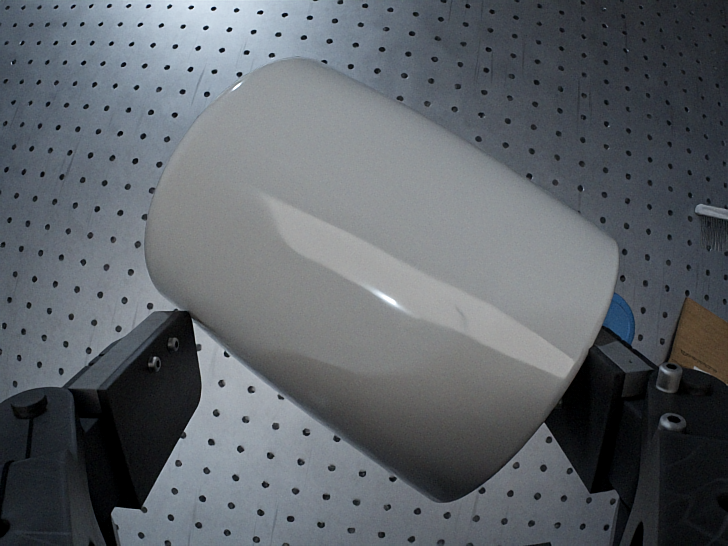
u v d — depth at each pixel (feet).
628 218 1.309
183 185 0.263
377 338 0.242
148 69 1.338
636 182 1.326
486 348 0.231
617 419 0.205
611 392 0.203
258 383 1.217
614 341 0.234
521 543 1.171
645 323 1.266
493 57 1.370
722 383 0.174
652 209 1.316
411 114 0.295
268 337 0.267
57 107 1.315
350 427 0.276
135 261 1.253
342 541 1.163
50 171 1.284
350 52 1.358
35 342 1.211
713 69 1.407
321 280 0.245
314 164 0.253
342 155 0.255
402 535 1.169
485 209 0.252
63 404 0.174
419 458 0.258
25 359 1.203
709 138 1.362
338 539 1.164
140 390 0.230
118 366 0.218
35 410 0.165
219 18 1.368
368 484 1.187
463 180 0.260
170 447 0.263
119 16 1.367
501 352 0.230
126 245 1.258
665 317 1.277
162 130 1.309
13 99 1.318
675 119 1.366
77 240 1.257
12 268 1.239
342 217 0.245
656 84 1.382
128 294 1.240
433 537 1.170
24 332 1.230
